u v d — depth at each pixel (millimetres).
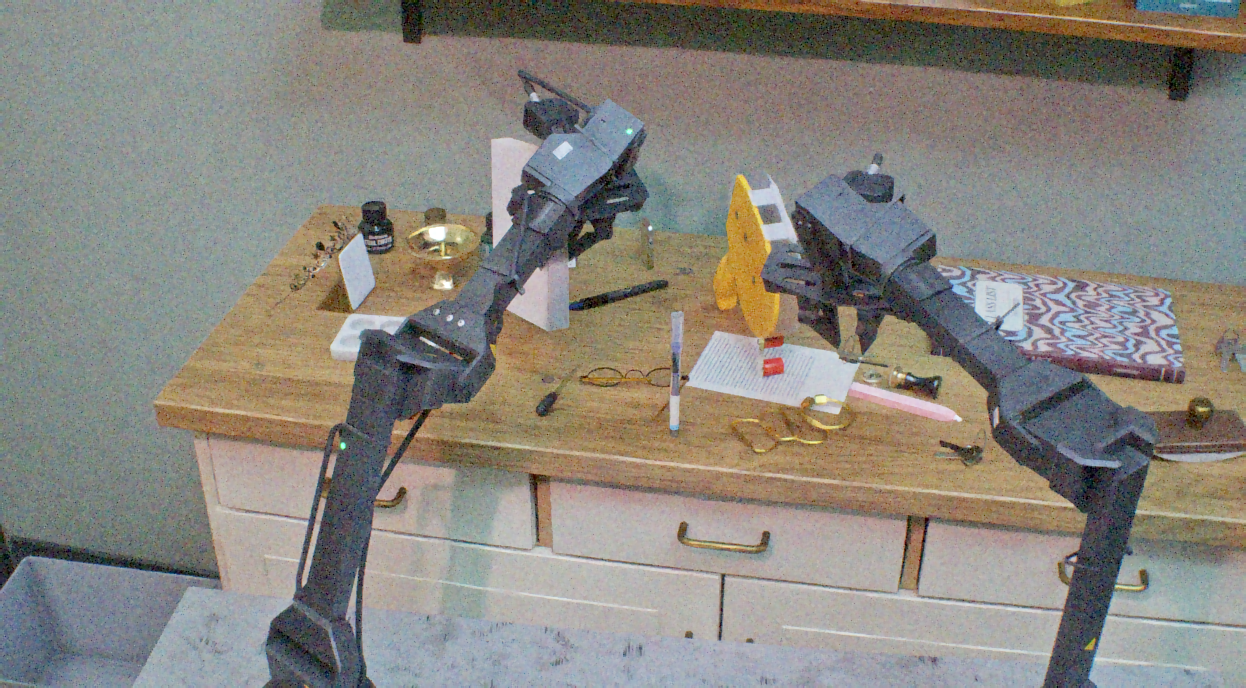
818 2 1563
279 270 1879
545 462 1532
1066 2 1540
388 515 1657
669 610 1639
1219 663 1520
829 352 1686
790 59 1831
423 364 1247
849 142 1869
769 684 1484
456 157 2000
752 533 1561
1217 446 1467
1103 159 1803
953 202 1878
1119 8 1542
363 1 1913
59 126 2112
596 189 1405
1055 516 1434
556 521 1609
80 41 2032
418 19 1904
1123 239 1850
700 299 1799
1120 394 1598
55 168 2151
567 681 1493
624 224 1997
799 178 1909
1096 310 1725
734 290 1745
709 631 1642
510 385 1633
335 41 1951
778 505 1536
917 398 1599
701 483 1504
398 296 1815
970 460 1486
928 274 1214
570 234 1555
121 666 2505
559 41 1885
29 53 2060
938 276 1214
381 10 1914
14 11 2030
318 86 1990
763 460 1502
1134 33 1501
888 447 1518
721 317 1760
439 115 1974
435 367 1250
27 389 2389
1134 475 1075
